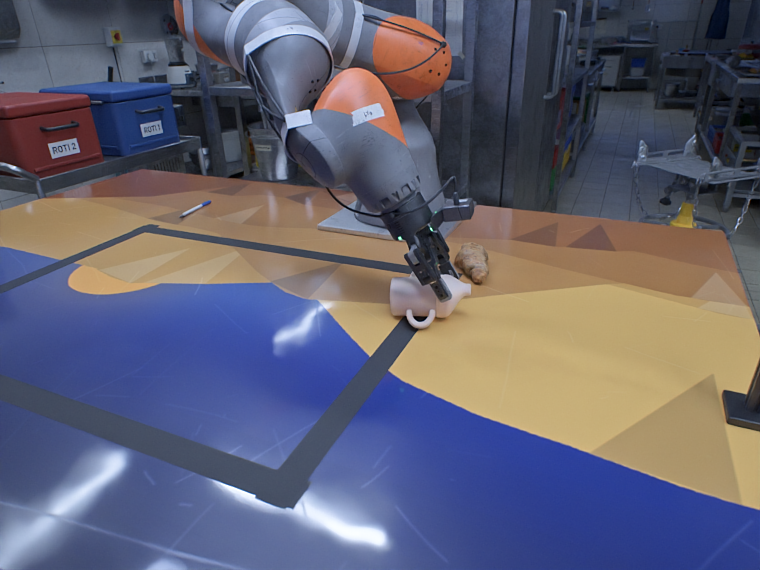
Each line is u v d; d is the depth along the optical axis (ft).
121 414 2.238
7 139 5.645
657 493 1.800
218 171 8.020
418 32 3.446
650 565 1.564
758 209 12.690
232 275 3.475
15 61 11.062
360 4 3.389
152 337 2.795
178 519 1.751
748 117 17.998
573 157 15.416
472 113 7.500
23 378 2.489
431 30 3.572
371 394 2.320
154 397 2.337
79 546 1.667
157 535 1.697
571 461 1.940
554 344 2.644
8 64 10.949
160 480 1.904
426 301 2.789
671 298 3.048
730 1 31.243
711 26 32.023
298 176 8.521
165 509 1.788
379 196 2.556
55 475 1.938
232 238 4.089
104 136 6.887
